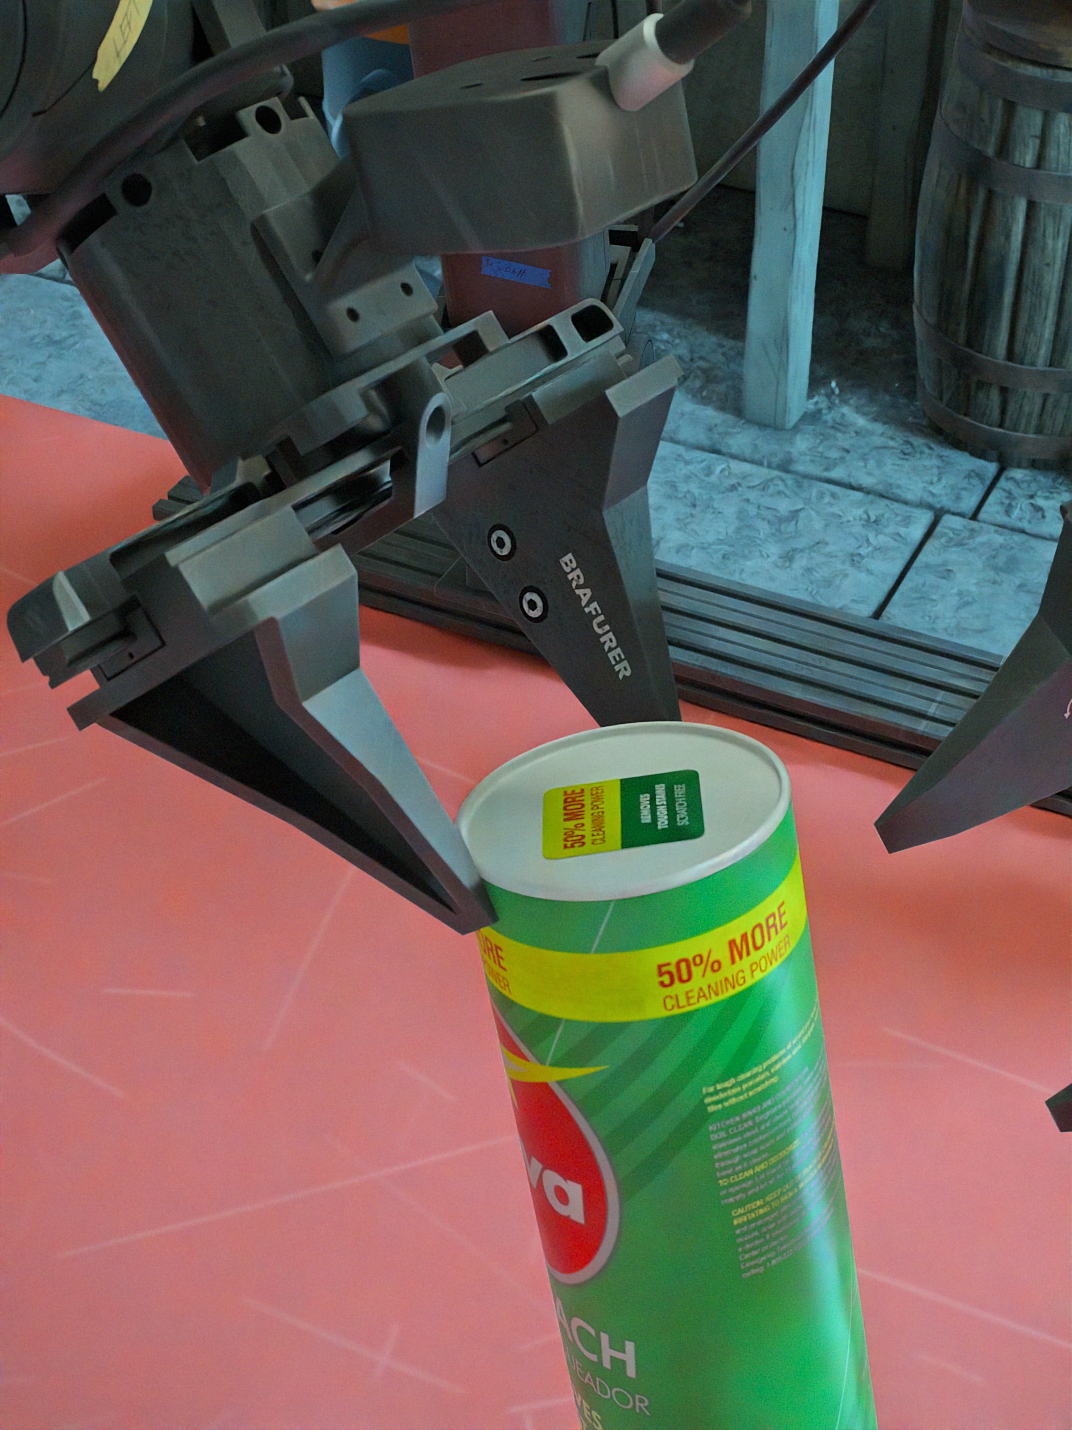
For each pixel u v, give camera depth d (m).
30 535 1.027
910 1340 0.704
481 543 0.508
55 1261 0.728
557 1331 0.707
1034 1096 0.778
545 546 0.496
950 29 2.603
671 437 2.423
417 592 0.967
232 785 0.445
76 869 0.863
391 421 0.460
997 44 2.130
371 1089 0.781
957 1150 0.760
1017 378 2.288
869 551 2.265
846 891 0.853
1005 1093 0.779
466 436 0.480
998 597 2.205
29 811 0.888
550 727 0.925
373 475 0.460
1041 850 0.870
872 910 0.846
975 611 2.188
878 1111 0.773
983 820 0.527
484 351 0.455
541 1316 0.711
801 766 0.907
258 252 0.432
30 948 0.832
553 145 0.377
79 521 1.035
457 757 0.911
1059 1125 0.461
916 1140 0.764
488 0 0.354
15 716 0.931
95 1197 0.747
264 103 0.438
